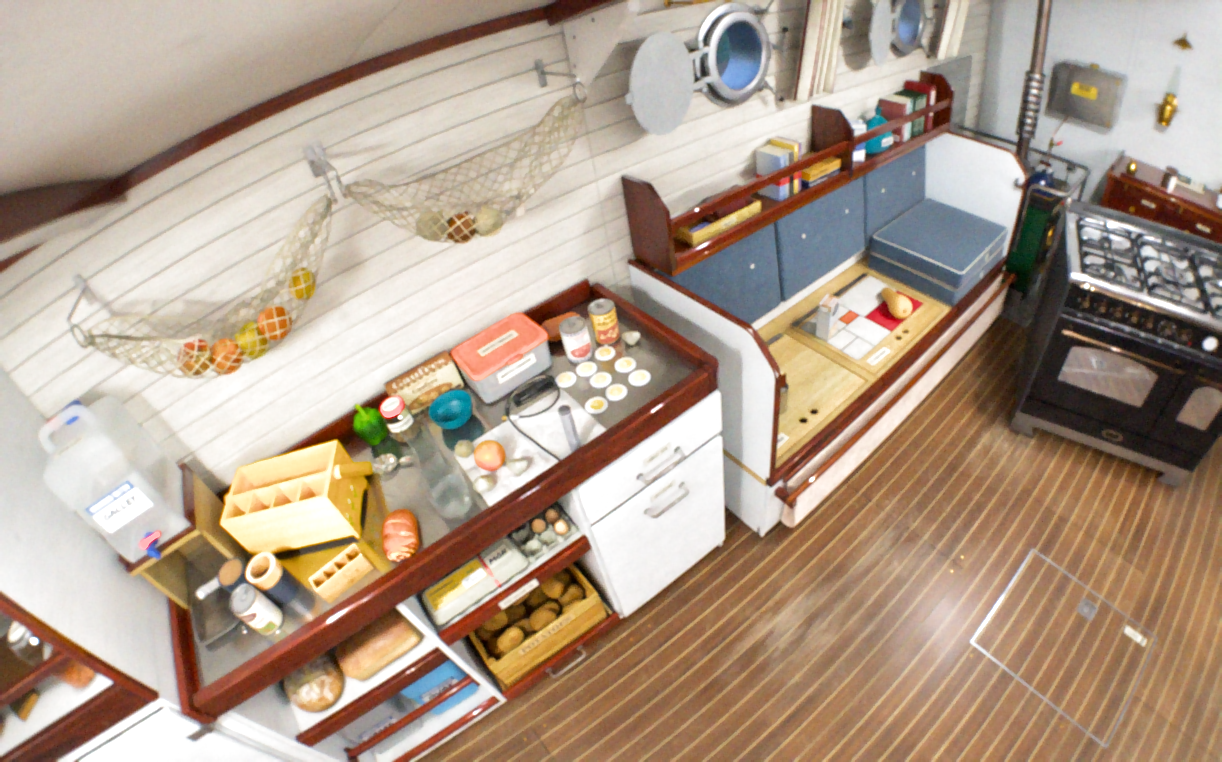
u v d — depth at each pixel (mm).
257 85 732
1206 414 1517
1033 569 1718
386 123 1152
